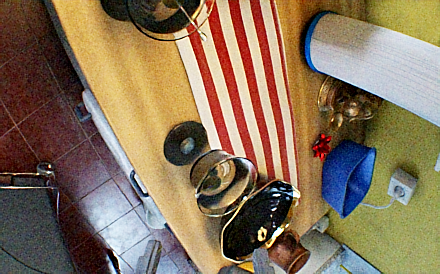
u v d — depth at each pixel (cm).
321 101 63.6
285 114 58.7
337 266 141.0
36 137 114.5
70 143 126.0
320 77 61.2
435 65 33.0
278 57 51.2
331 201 80.8
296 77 56.7
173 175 49.4
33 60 100.5
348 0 56.4
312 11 51.6
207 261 65.9
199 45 41.2
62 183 131.0
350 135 80.5
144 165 45.3
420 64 34.8
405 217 87.3
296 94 58.8
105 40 33.8
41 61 102.9
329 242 139.8
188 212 55.2
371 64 41.5
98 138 133.8
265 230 66.9
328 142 71.9
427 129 64.3
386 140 80.1
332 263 131.6
